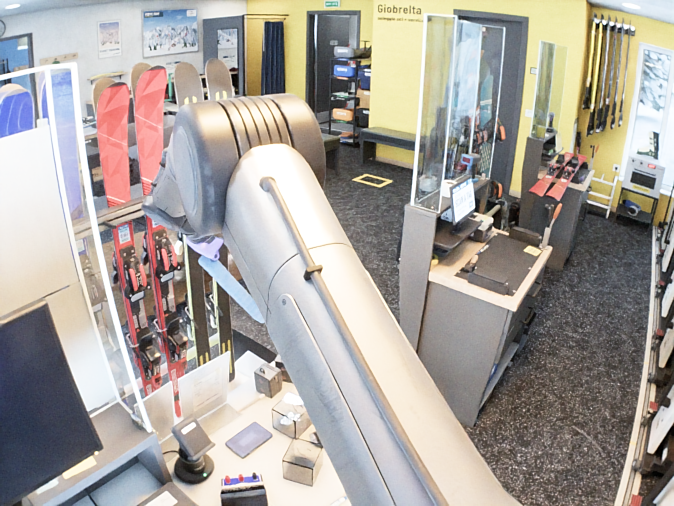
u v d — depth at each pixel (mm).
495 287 1844
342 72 6557
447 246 1924
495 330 1896
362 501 258
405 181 5599
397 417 251
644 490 1643
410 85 5643
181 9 7118
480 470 246
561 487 1762
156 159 1431
